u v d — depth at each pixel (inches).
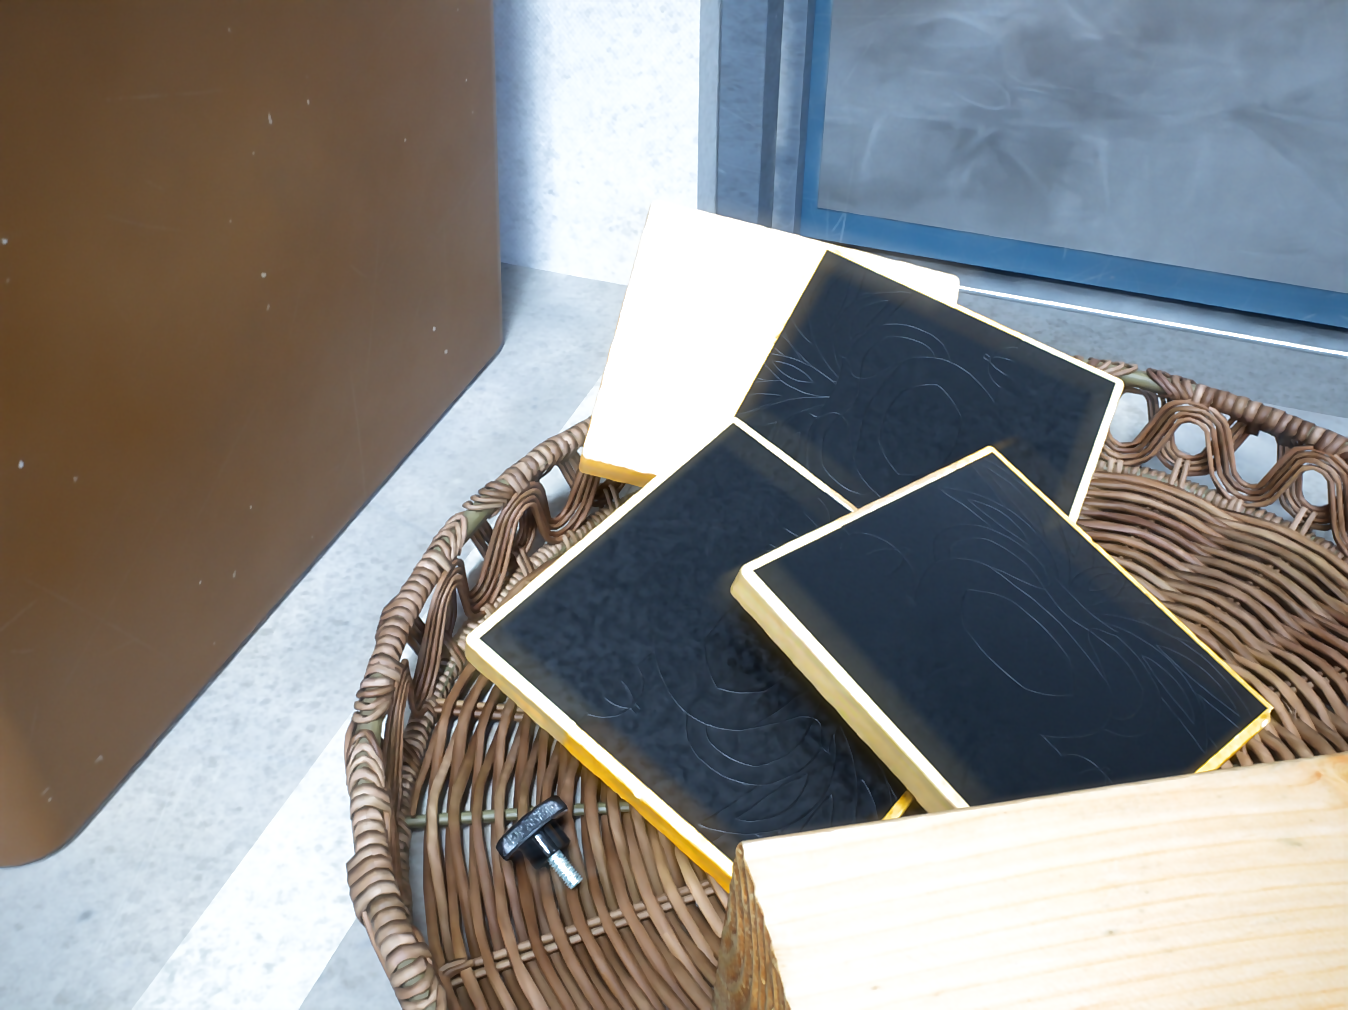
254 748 20.34
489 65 25.19
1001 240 31.05
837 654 17.91
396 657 18.76
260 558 21.76
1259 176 28.21
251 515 21.18
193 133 17.58
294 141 19.79
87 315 16.52
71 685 17.98
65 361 16.35
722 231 24.90
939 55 28.99
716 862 17.16
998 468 21.72
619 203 30.25
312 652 21.95
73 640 17.79
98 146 15.99
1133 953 13.00
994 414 23.06
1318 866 13.94
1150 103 28.09
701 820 17.43
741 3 27.82
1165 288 30.39
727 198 30.59
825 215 32.20
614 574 19.41
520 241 31.79
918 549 19.82
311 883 18.43
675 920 17.81
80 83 15.46
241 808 19.45
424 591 19.77
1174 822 14.26
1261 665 21.52
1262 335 29.61
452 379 27.05
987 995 12.55
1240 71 27.13
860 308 23.81
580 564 19.42
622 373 22.88
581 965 17.04
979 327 24.02
